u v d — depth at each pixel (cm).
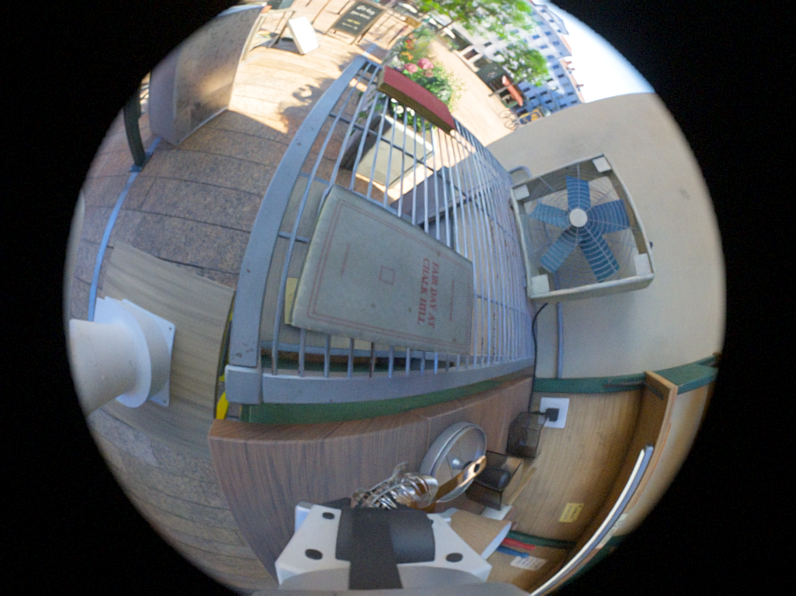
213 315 22.5
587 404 32.2
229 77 39.5
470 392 43.4
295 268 63.6
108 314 6.3
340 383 16.5
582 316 42.2
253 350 12.8
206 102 41.7
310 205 68.7
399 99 27.6
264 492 9.9
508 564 19.3
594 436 27.0
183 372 17.8
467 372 27.2
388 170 23.3
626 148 22.4
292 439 13.3
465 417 26.0
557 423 36.9
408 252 19.2
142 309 13.8
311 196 69.2
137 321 10.3
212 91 38.3
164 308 17.1
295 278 61.4
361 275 15.9
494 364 32.3
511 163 65.7
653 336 21.6
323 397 15.4
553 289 51.0
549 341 49.7
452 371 25.4
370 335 15.7
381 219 17.8
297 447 13.0
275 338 13.9
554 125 46.3
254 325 13.1
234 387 11.2
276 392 13.2
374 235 17.1
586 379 33.6
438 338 20.2
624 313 31.0
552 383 41.1
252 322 13.0
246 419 21.0
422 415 23.2
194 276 20.9
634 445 13.5
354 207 16.3
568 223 35.4
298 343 61.2
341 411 27.7
